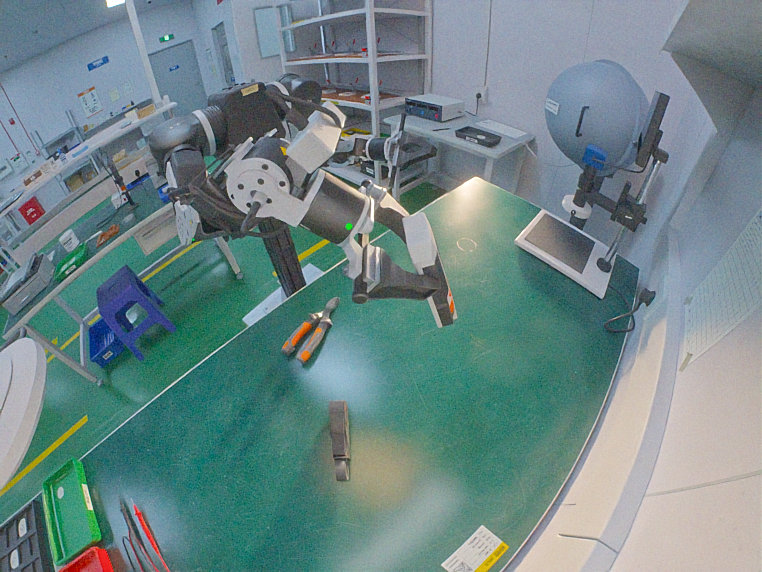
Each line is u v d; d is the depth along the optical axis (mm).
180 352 1430
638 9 604
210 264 1923
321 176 236
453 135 1430
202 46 4245
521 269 746
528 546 326
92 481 347
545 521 355
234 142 476
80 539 244
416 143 554
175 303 1684
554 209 1757
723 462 112
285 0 1439
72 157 925
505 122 1648
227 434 479
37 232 915
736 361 160
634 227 556
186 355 1418
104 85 3257
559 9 890
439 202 967
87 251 957
